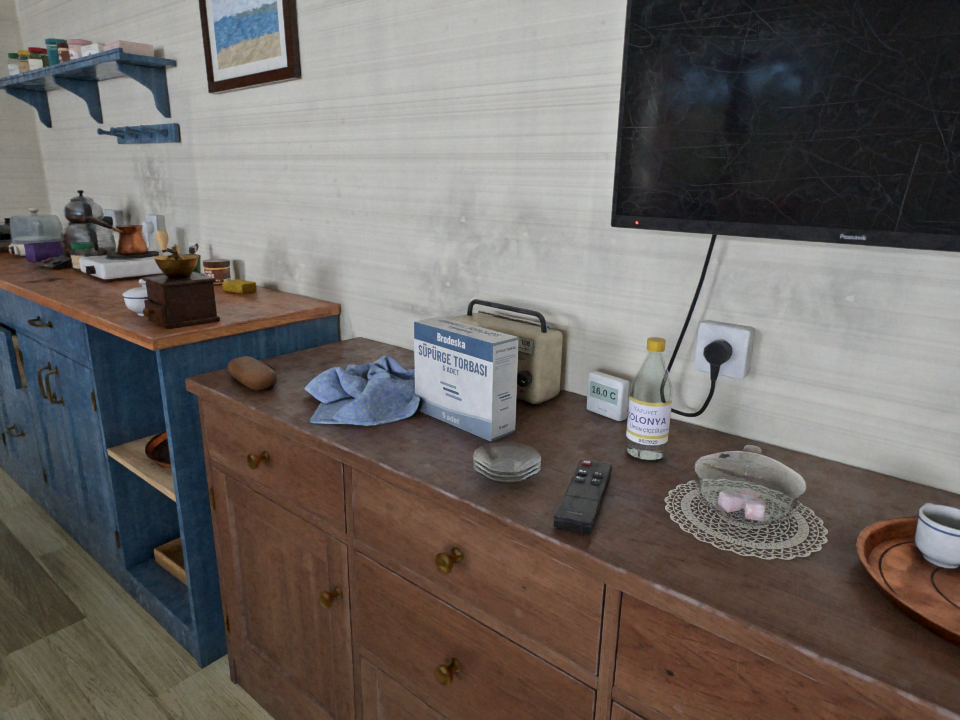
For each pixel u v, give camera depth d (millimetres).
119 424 1730
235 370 1291
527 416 1146
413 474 920
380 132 1482
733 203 928
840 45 805
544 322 1176
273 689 1410
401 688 1075
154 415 1800
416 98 1389
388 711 1128
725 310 1052
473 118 1301
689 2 910
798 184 868
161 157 2195
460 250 1399
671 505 845
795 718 629
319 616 1213
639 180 1013
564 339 1271
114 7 2188
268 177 1813
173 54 2003
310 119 1638
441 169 1385
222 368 1479
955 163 756
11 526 2210
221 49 1798
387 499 989
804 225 874
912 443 918
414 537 965
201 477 1490
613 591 743
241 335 1501
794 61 841
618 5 1060
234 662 1532
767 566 716
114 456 1689
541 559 805
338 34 1505
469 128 1313
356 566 1086
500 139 1269
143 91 2179
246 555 1360
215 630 1602
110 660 1617
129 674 1574
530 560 818
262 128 1782
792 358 1000
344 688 1200
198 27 1881
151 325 1433
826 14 807
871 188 815
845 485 908
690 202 968
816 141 844
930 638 607
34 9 2636
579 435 1066
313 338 1666
